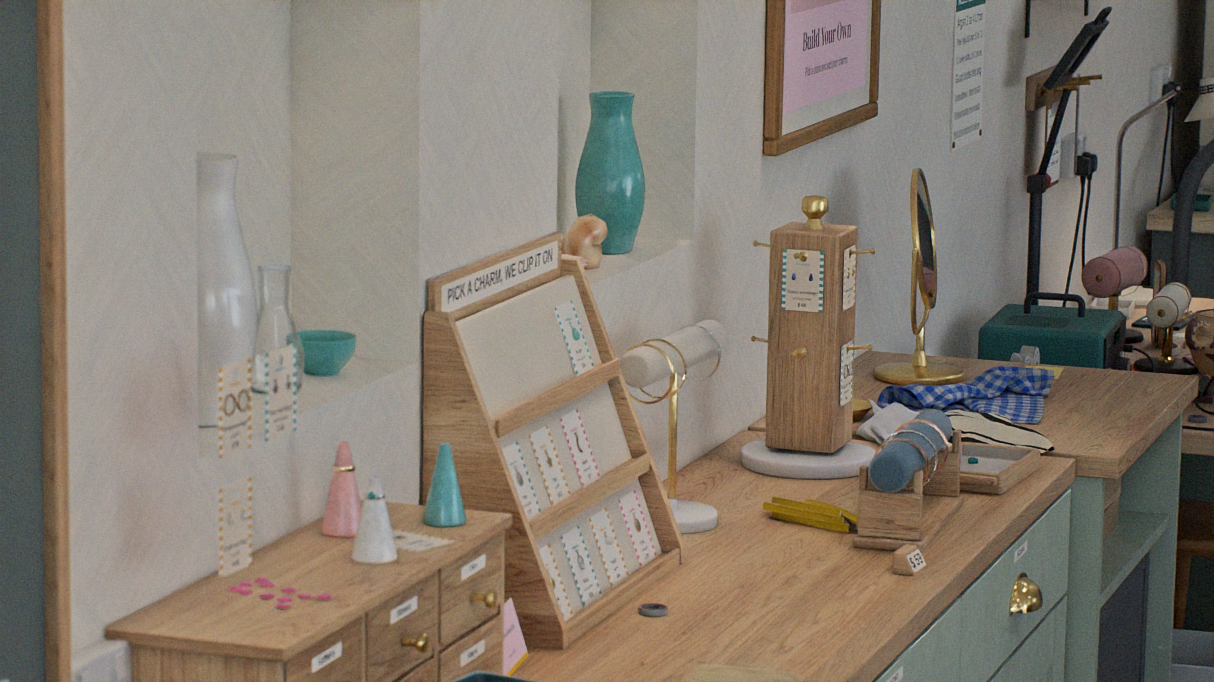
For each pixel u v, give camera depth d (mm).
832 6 4743
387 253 3416
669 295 4184
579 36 4223
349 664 2893
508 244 3642
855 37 4871
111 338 2788
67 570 2668
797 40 4589
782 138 4532
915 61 5270
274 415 2878
